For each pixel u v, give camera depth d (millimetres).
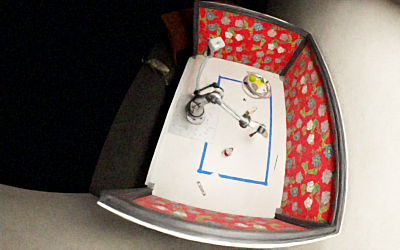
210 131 1031
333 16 510
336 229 285
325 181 501
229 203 839
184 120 1063
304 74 882
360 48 347
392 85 175
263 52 1125
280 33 903
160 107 1932
